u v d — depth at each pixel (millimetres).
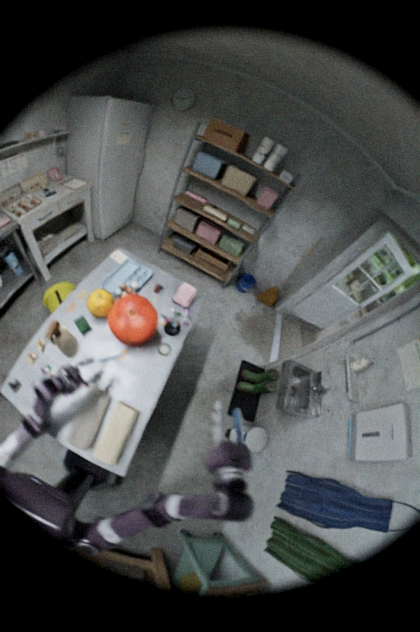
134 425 636
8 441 220
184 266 2473
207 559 568
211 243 2173
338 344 1291
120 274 982
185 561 510
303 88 605
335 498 515
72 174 1252
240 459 296
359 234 1537
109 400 615
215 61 612
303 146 1207
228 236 2227
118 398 666
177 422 1438
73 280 1609
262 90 849
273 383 1726
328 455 803
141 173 1833
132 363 780
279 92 828
